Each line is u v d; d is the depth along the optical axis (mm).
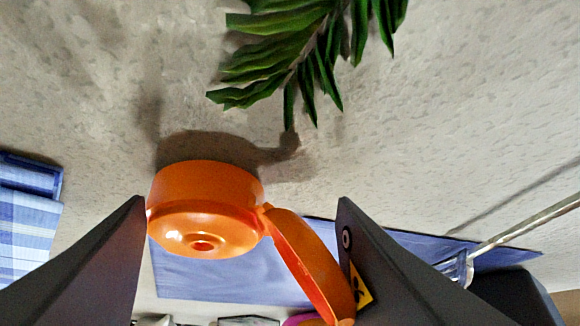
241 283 233
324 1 53
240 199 94
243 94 68
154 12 58
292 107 71
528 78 70
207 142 91
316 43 58
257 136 88
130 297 81
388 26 54
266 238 153
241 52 62
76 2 56
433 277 61
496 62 66
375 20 59
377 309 70
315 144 91
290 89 69
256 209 96
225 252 110
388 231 144
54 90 74
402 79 70
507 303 185
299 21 53
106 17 59
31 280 54
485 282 197
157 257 181
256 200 97
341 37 62
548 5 56
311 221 135
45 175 99
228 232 97
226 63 62
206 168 95
